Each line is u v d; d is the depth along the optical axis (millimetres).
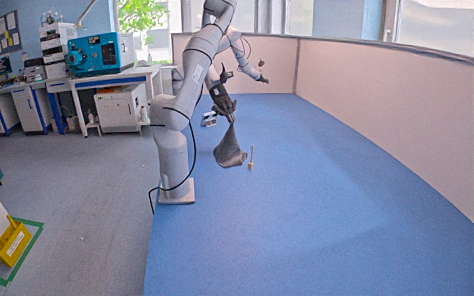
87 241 1166
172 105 483
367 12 935
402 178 595
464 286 164
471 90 325
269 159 824
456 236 289
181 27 2934
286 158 822
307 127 1100
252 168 773
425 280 240
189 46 530
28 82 2529
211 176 742
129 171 1929
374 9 919
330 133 1016
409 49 588
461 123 379
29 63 2375
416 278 256
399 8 797
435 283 219
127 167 1992
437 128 492
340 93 1158
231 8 559
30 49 2758
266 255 432
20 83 2421
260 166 782
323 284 333
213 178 730
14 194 1517
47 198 1520
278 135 1023
